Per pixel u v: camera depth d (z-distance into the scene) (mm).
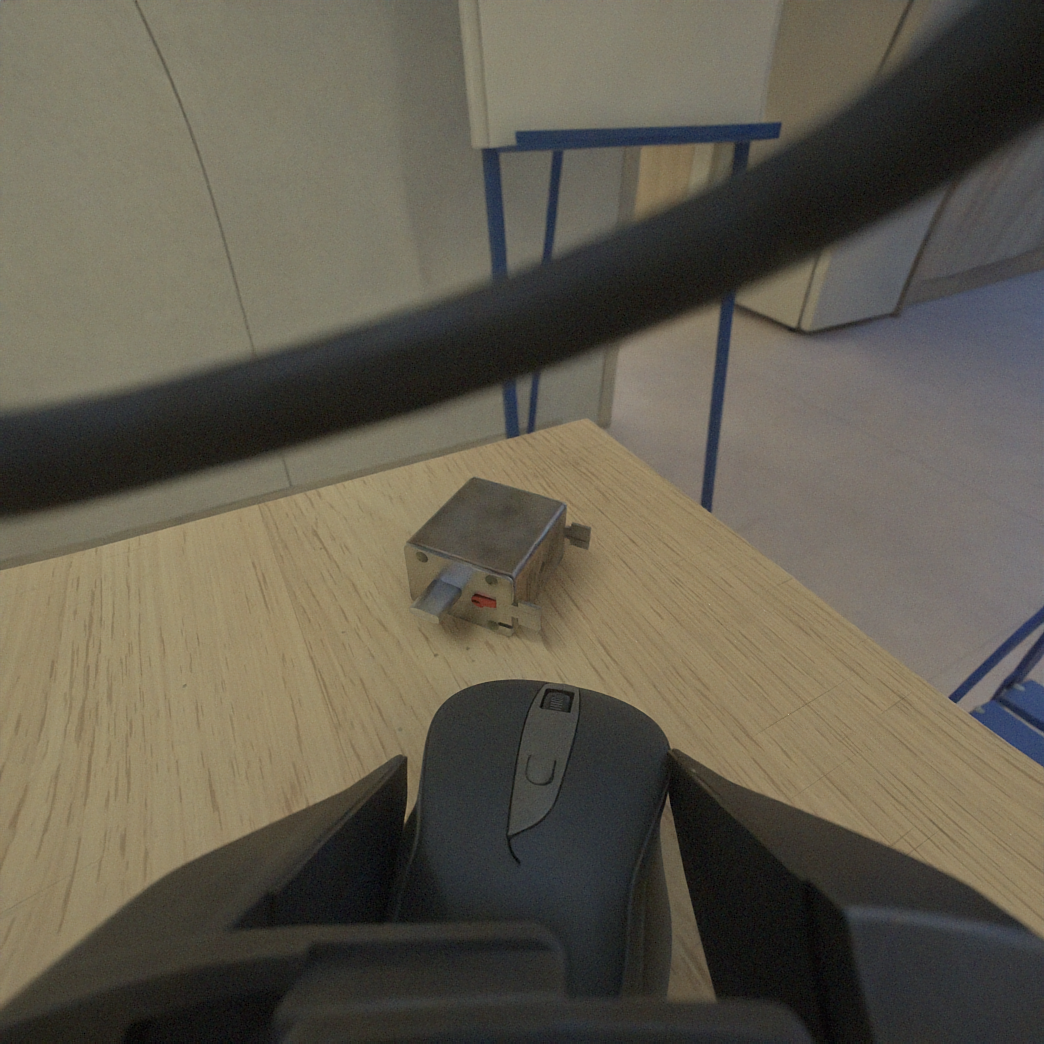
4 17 901
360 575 243
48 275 1014
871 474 1675
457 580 214
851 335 2513
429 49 1095
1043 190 2693
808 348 2386
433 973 65
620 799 134
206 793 171
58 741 183
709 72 994
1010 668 1149
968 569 1370
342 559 251
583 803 131
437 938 68
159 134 985
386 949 68
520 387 1611
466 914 116
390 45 1065
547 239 1286
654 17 915
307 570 245
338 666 208
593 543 263
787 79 2192
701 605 235
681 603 235
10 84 920
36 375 1076
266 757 180
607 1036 55
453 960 67
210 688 199
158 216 1034
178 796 170
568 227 1426
